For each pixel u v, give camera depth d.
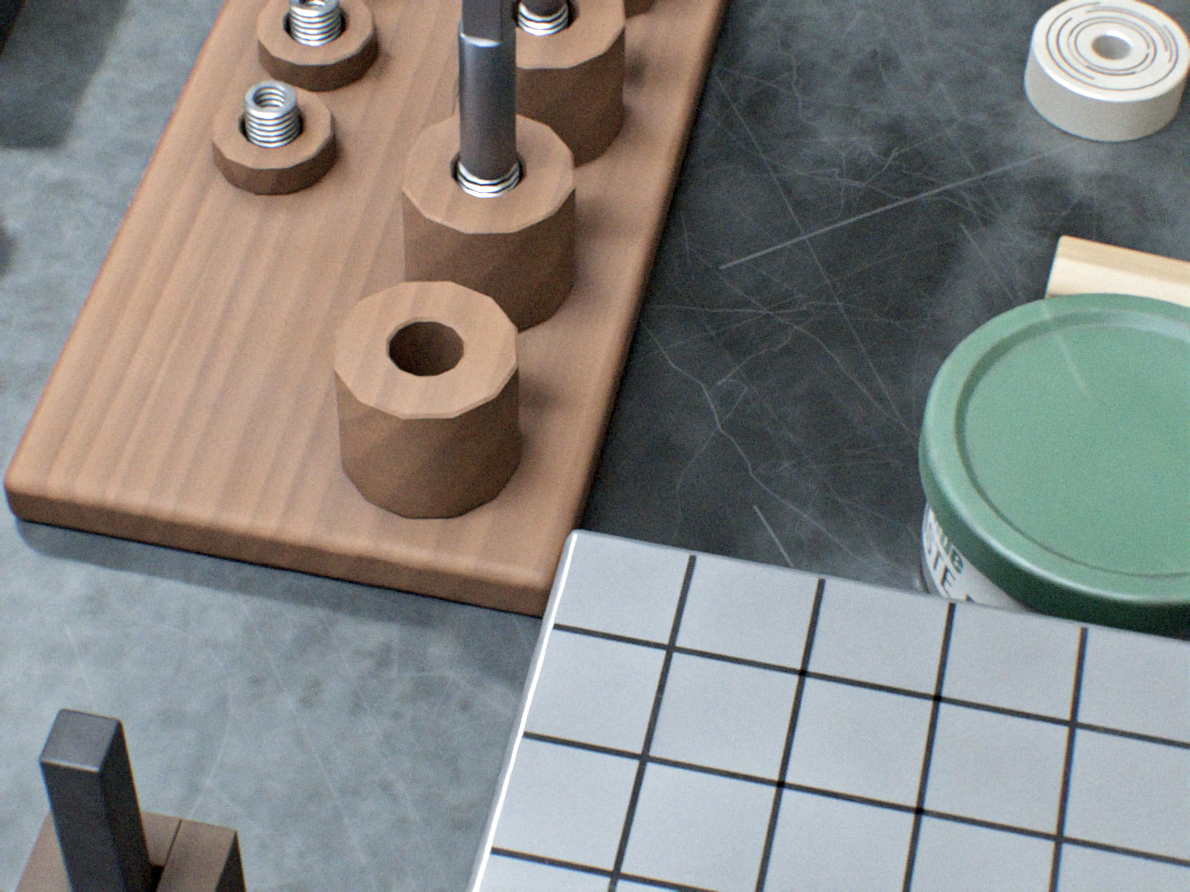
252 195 0.510
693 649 0.397
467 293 0.456
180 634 0.458
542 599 0.456
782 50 0.557
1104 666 0.397
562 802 0.379
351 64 0.526
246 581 0.465
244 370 0.481
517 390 0.451
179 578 0.466
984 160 0.537
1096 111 0.535
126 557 0.468
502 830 0.376
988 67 0.555
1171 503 0.438
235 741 0.444
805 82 0.551
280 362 0.482
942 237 0.523
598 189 0.512
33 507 0.467
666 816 0.378
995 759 0.386
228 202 0.508
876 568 0.470
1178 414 0.450
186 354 0.483
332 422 0.474
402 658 0.456
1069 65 0.538
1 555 0.468
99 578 0.465
